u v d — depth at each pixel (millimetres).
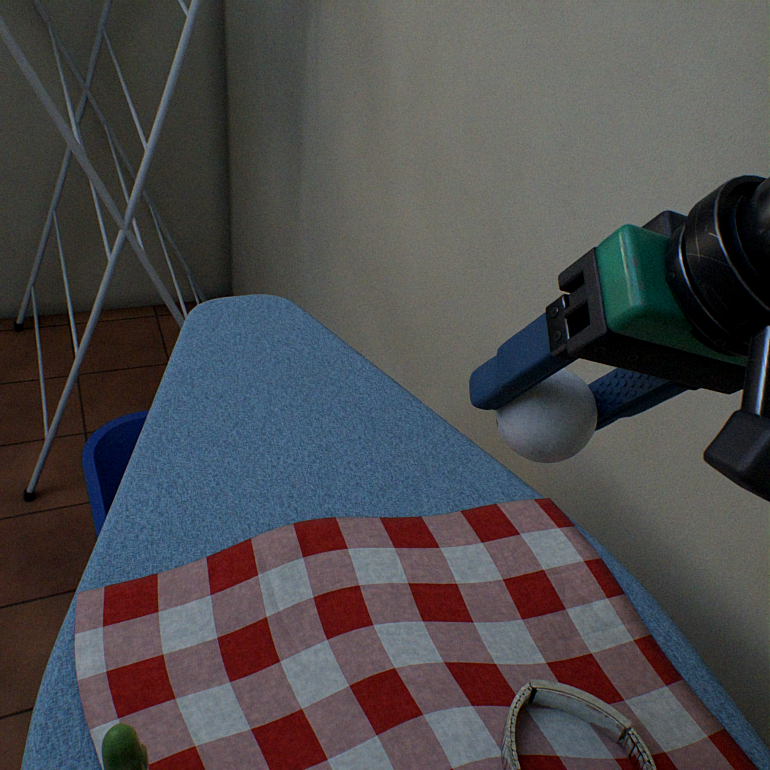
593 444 681
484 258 813
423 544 516
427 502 545
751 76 486
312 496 539
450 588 493
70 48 1722
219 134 1927
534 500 555
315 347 664
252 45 1578
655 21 552
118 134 1855
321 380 632
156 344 2027
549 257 703
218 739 412
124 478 539
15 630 1408
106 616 457
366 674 445
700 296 267
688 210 543
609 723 429
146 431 573
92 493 1321
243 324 678
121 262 2047
